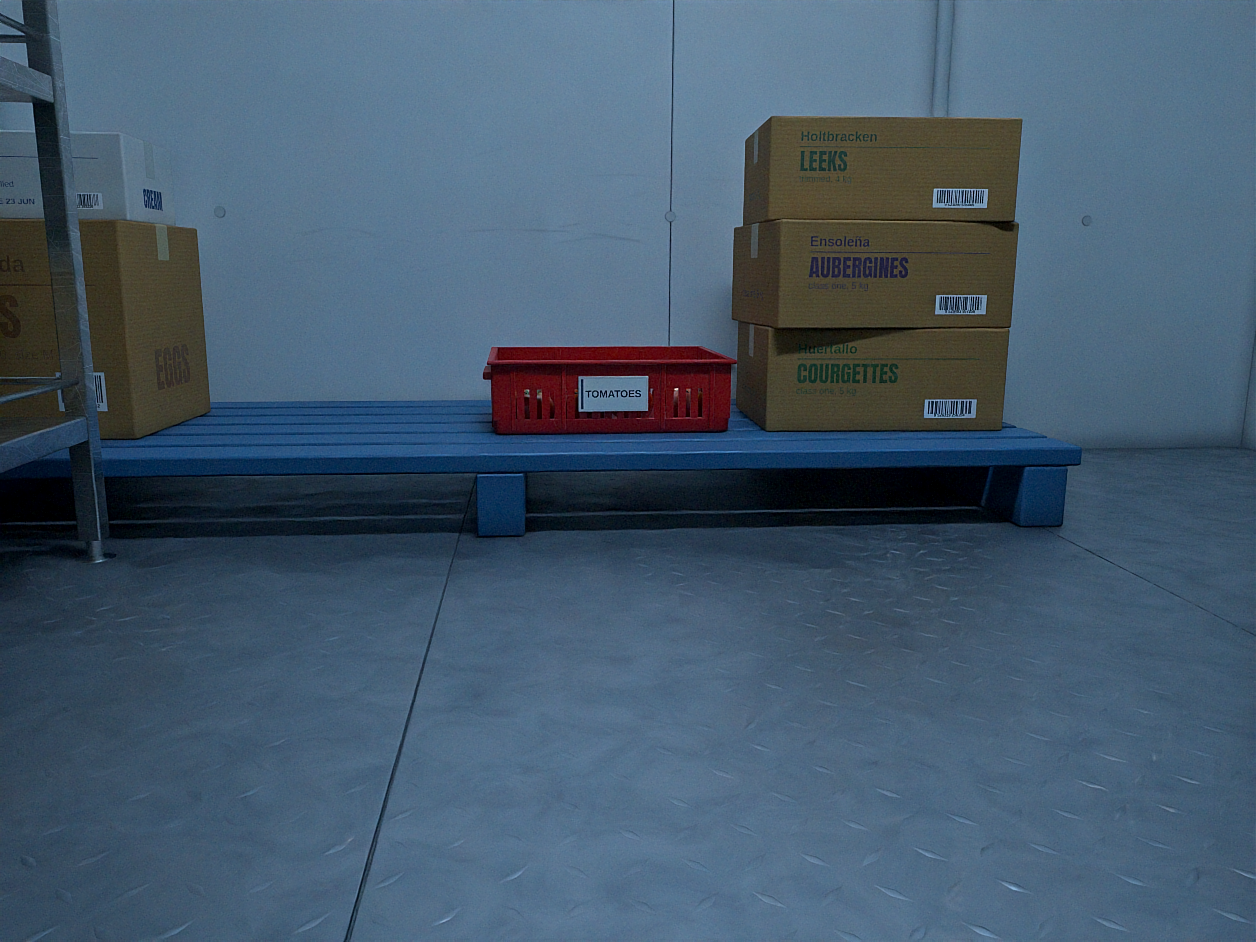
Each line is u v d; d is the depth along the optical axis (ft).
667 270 6.784
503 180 6.572
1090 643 3.448
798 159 5.145
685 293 6.825
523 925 1.954
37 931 1.928
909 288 5.250
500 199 6.594
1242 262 7.142
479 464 4.707
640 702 2.966
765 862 2.166
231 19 6.237
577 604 3.834
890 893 2.058
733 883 2.091
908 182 5.179
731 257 6.806
